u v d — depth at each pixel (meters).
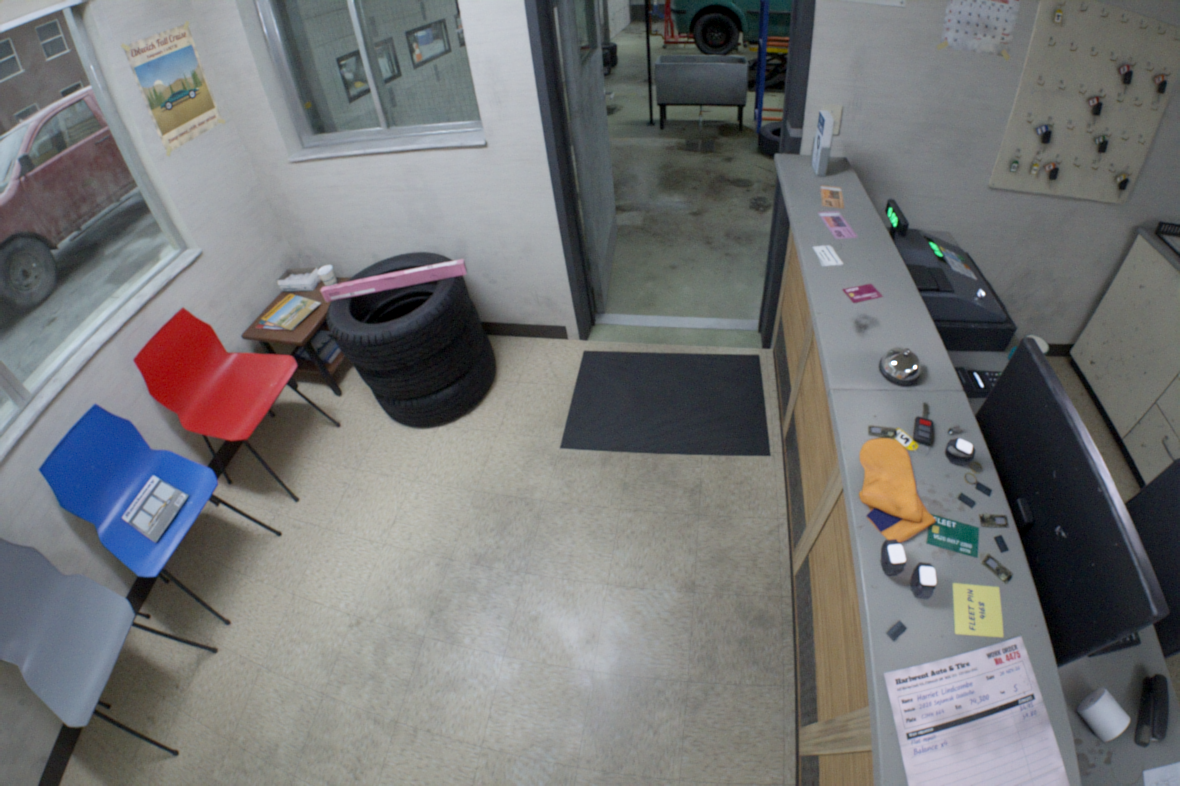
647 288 2.862
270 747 1.002
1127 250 1.791
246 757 0.953
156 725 0.933
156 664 1.108
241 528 1.633
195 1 1.457
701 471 1.907
